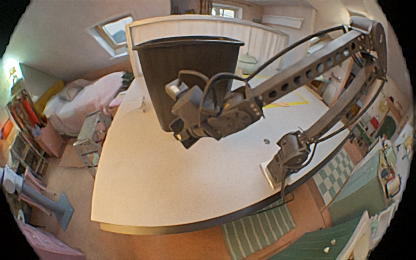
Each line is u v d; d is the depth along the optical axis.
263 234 0.782
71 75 1.627
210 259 0.639
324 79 2.329
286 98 0.845
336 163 1.235
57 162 1.059
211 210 0.322
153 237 0.766
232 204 0.335
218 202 0.342
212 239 0.800
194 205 0.334
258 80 1.057
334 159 1.302
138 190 0.352
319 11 0.733
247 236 0.793
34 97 0.653
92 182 1.052
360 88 0.102
